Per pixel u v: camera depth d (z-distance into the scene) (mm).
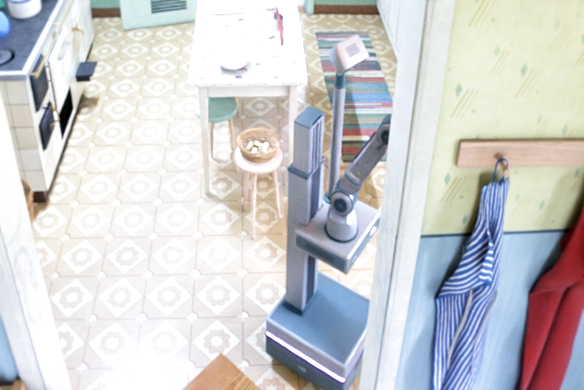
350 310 3231
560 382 2065
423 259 1899
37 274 2038
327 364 3032
